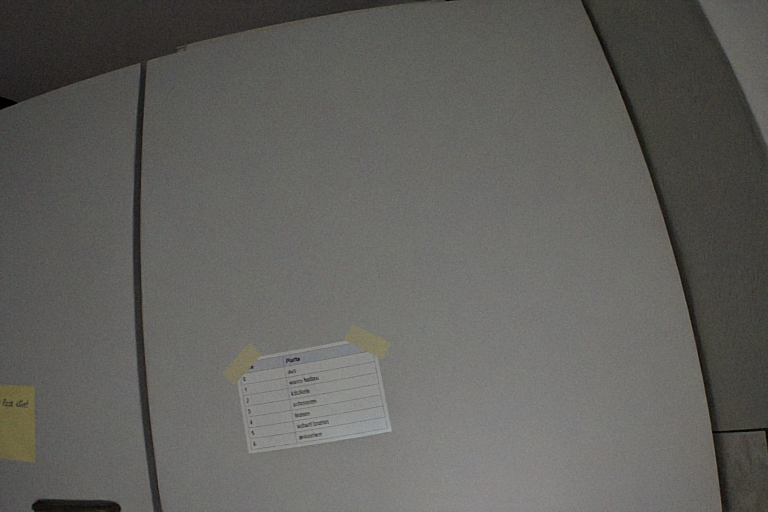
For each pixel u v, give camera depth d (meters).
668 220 0.488
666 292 0.465
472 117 0.527
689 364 0.445
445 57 0.549
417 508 0.430
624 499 0.417
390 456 0.444
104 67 0.834
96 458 0.456
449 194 0.505
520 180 0.505
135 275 0.510
